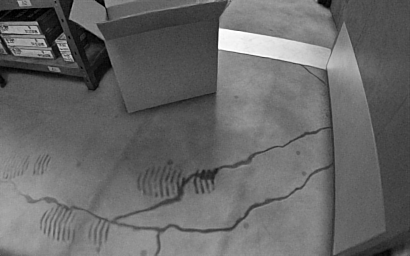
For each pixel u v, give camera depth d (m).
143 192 0.767
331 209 0.716
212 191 0.770
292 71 1.134
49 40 0.966
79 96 1.045
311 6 1.617
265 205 0.736
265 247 0.655
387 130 0.489
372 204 0.481
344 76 0.846
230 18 1.457
